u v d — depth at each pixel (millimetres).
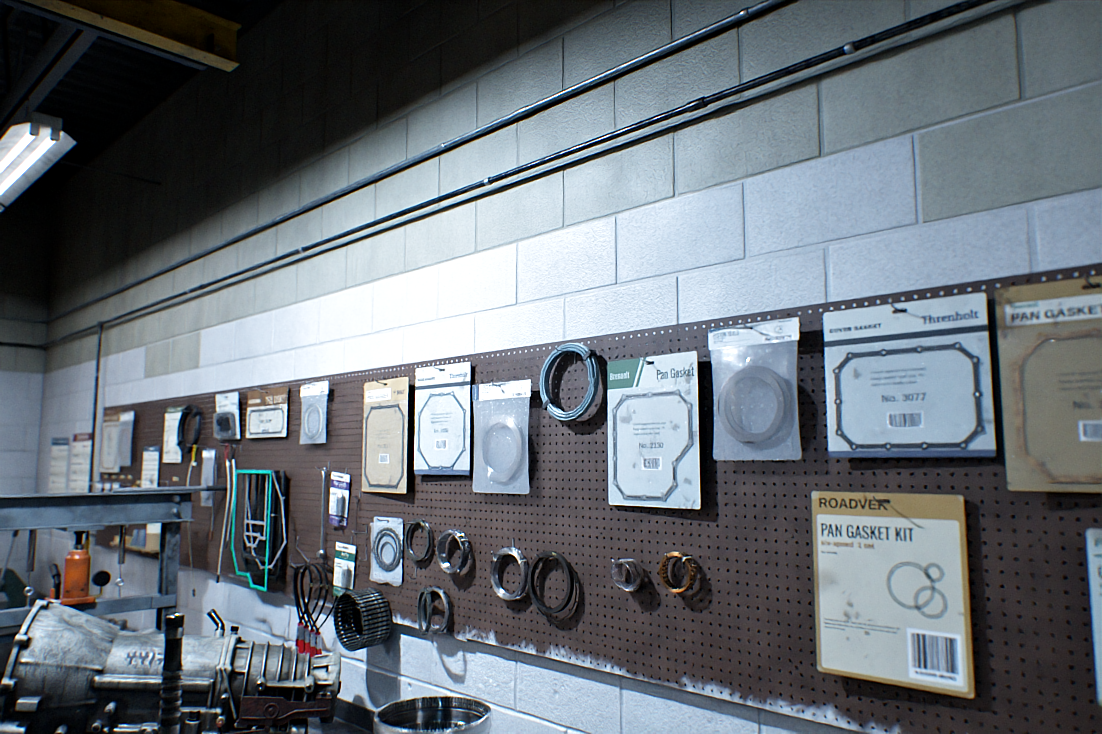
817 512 1719
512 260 2561
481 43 2764
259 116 3958
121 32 2720
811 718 1724
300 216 3580
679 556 1953
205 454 3858
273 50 3907
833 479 1731
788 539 1793
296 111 3686
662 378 2044
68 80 4799
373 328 3093
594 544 2188
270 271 3742
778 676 1784
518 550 2394
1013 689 1463
